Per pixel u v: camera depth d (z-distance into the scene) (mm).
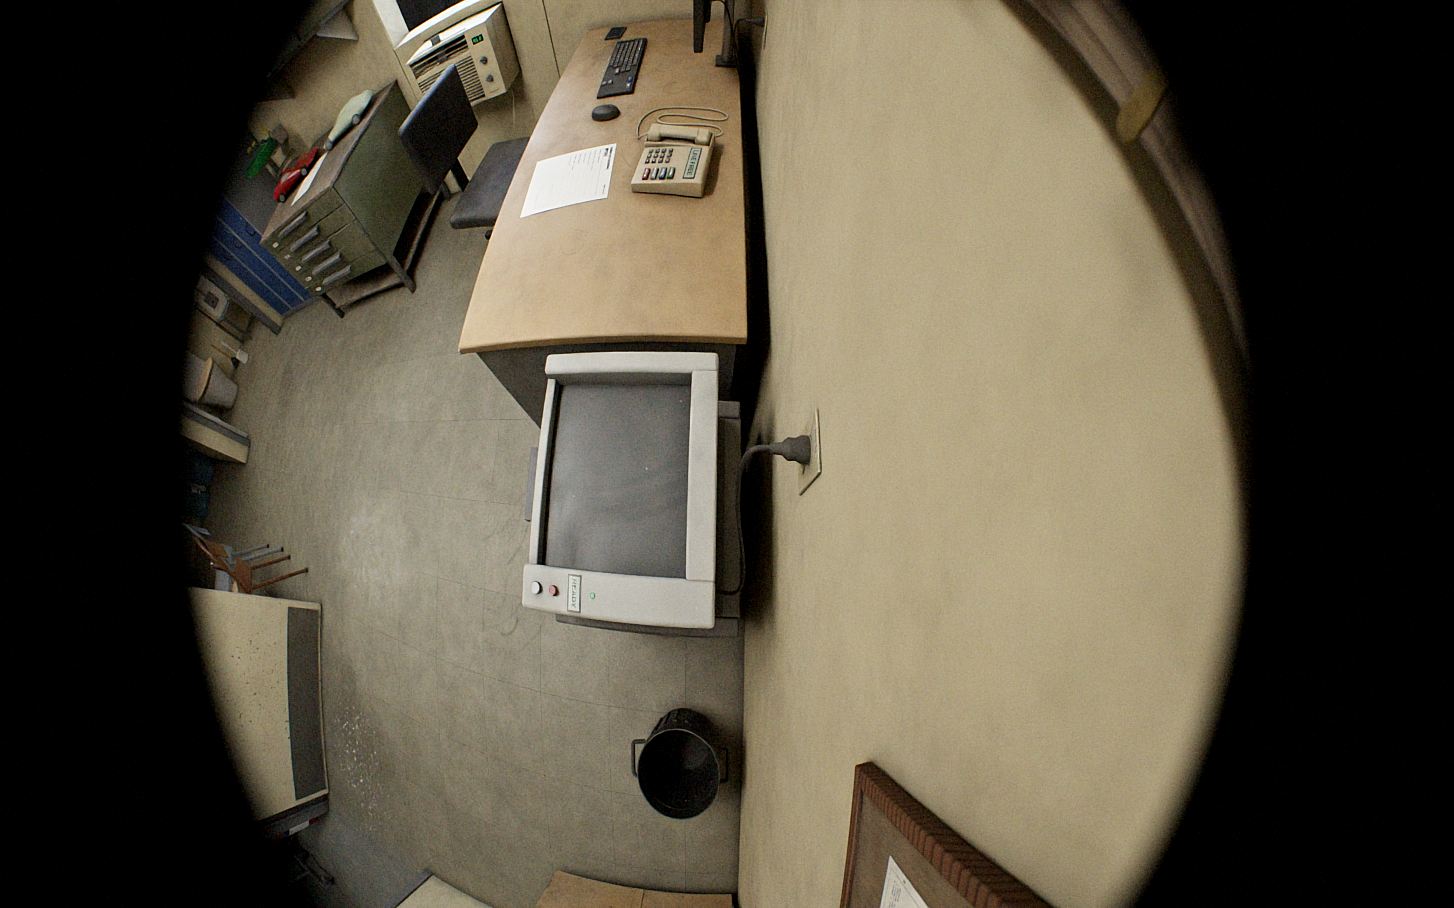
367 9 614
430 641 1255
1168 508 50
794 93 557
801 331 597
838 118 355
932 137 181
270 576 1167
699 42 822
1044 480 117
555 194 884
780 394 783
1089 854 50
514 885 1010
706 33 1156
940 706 182
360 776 1005
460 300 1649
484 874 1002
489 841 1056
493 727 1200
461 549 1364
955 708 166
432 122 926
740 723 1273
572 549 647
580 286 810
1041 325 115
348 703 1099
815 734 430
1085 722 73
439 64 983
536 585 577
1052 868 64
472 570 1348
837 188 386
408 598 1287
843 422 403
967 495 180
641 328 787
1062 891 54
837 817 313
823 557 462
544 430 671
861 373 349
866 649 309
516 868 1038
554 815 1132
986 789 121
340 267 1242
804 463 524
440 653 1249
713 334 790
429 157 988
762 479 1026
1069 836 62
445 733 1162
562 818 1133
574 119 979
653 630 822
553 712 1243
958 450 190
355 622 1216
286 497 1314
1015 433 138
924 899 126
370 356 1568
